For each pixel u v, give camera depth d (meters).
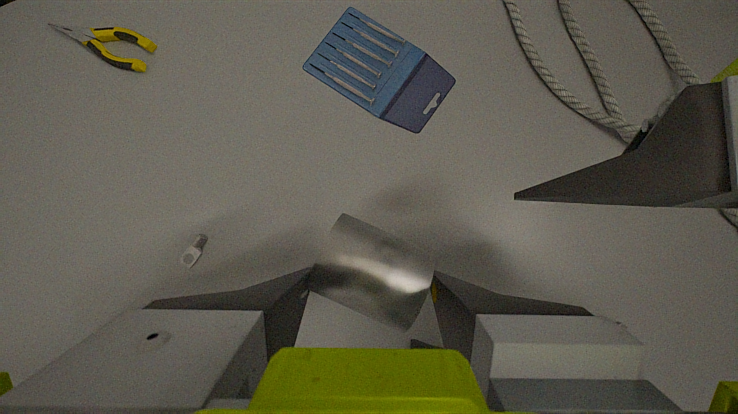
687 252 0.302
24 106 0.359
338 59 0.349
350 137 0.335
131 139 0.346
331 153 0.333
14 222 0.338
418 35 0.350
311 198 0.327
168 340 0.062
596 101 0.329
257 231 0.324
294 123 0.341
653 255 0.303
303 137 0.338
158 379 0.052
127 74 0.359
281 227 0.323
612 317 0.296
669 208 0.309
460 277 0.308
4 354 0.316
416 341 0.284
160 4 0.372
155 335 0.061
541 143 0.325
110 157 0.344
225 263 0.320
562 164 0.320
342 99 0.342
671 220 0.307
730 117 0.083
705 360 0.286
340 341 0.303
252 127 0.342
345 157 0.332
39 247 0.332
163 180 0.337
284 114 0.343
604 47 0.338
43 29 0.374
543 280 0.304
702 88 0.089
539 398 0.060
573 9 0.347
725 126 0.085
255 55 0.356
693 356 0.287
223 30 0.362
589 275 0.302
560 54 0.339
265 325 0.075
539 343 0.064
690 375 0.285
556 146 0.324
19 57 0.369
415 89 0.339
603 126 0.325
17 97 0.361
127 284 0.321
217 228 0.326
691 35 0.336
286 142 0.338
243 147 0.339
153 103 0.352
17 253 0.332
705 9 0.339
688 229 0.305
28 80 0.364
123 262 0.325
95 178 0.341
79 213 0.336
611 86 0.331
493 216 0.315
